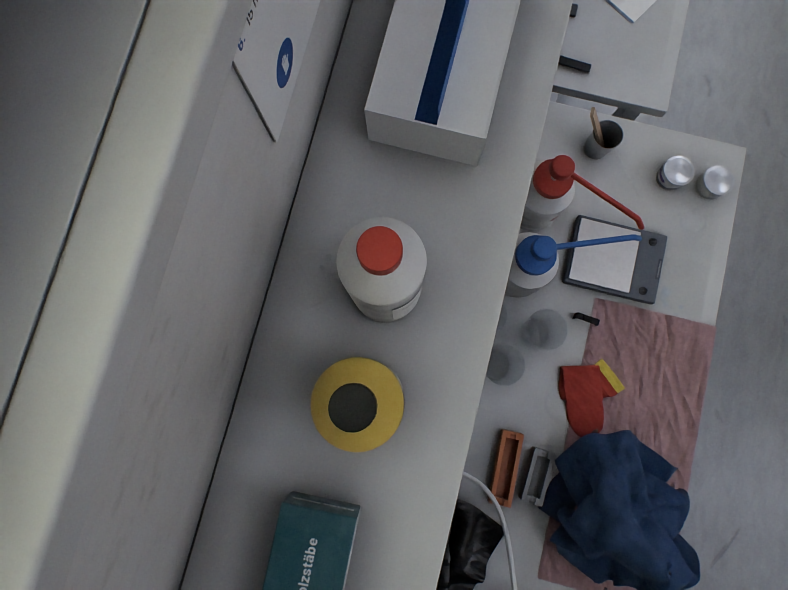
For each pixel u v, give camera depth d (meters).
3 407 0.231
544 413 1.067
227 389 0.531
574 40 1.285
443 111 0.530
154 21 0.255
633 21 1.290
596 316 1.092
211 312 0.439
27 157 0.246
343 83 0.610
